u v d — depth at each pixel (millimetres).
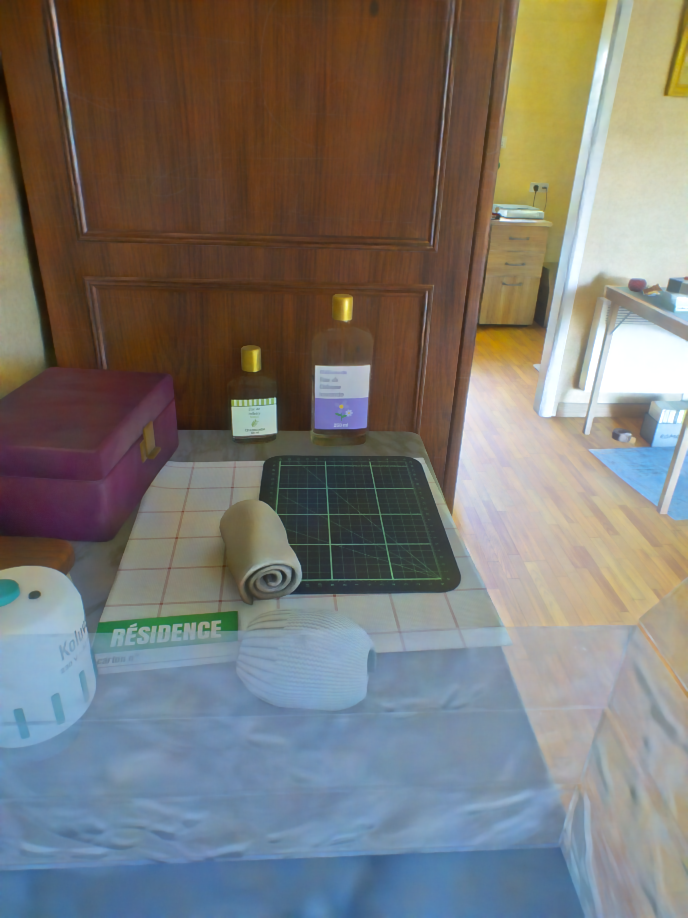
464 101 707
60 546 470
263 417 709
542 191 4792
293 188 737
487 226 770
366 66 685
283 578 484
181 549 540
